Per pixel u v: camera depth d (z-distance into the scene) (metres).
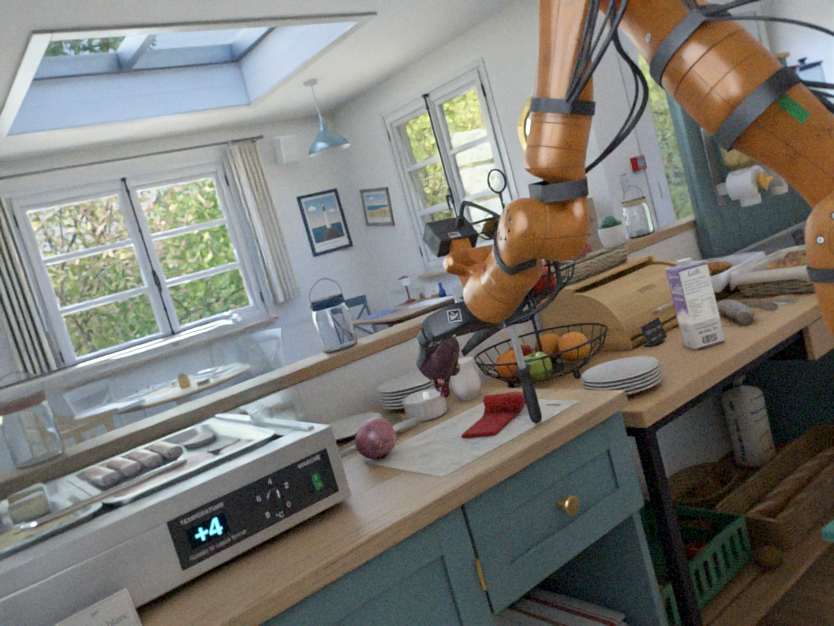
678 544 1.412
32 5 2.658
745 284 2.025
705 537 1.889
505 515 1.144
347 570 0.943
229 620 0.848
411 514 1.008
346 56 4.578
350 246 6.292
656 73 0.757
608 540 1.412
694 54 0.714
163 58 4.713
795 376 2.404
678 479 2.238
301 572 0.915
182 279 5.442
